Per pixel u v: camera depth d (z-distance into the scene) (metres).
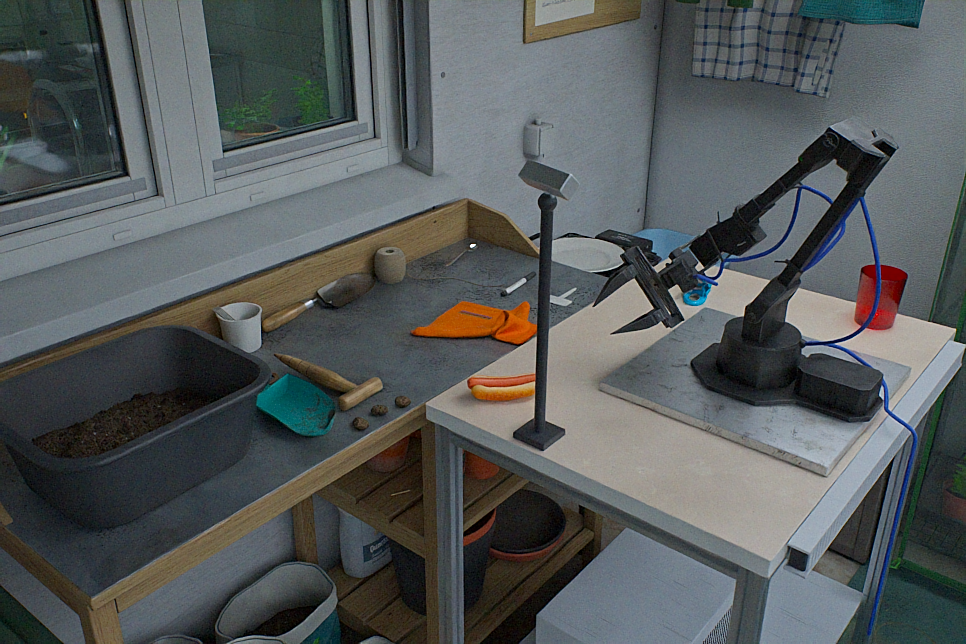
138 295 1.623
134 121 1.714
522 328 1.837
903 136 2.521
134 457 1.255
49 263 1.640
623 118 2.835
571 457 1.371
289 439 1.492
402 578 2.071
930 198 2.531
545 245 1.270
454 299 1.987
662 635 1.705
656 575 1.848
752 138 2.794
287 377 1.590
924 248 2.585
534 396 1.530
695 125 2.900
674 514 1.252
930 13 2.383
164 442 1.287
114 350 1.495
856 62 2.534
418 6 2.065
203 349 1.520
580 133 2.670
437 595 1.855
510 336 1.815
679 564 1.878
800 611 2.029
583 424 1.453
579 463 1.357
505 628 2.282
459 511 1.605
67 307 1.550
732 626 1.263
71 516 1.289
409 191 2.127
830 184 2.691
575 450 1.387
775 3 2.422
